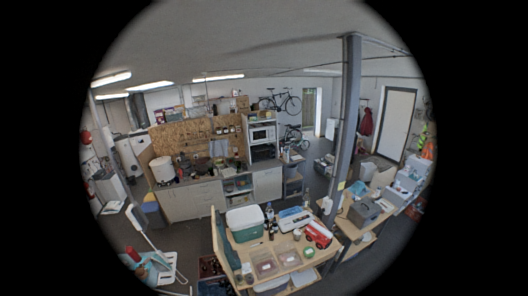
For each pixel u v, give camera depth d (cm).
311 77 521.6
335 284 140.6
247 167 256.7
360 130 451.7
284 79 495.8
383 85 355.2
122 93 279.1
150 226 230.7
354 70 83.8
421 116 255.6
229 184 290.9
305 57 167.2
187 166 240.7
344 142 104.3
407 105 313.5
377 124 408.0
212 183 243.7
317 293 134.9
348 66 85.5
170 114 245.2
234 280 91.4
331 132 577.5
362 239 163.8
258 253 118.5
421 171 207.6
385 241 177.2
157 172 208.7
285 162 272.3
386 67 195.0
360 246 157.6
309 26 71.0
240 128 285.4
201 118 258.4
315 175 375.6
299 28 74.7
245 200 289.0
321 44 107.2
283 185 312.0
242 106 292.4
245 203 286.6
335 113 579.6
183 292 140.1
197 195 243.2
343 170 113.4
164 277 94.4
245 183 290.2
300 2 46.1
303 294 136.7
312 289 140.6
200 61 146.3
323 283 145.1
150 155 231.1
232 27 69.4
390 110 367.6
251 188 277.4
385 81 345.7
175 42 76.9
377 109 393.7
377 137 429.1
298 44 109.8
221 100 461.0
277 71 340.0
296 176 300.7
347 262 164.3
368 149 452.9
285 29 76.7
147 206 227.5
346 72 87.3
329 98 577.0
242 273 101.3
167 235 225.1
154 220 228.3
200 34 72.6
